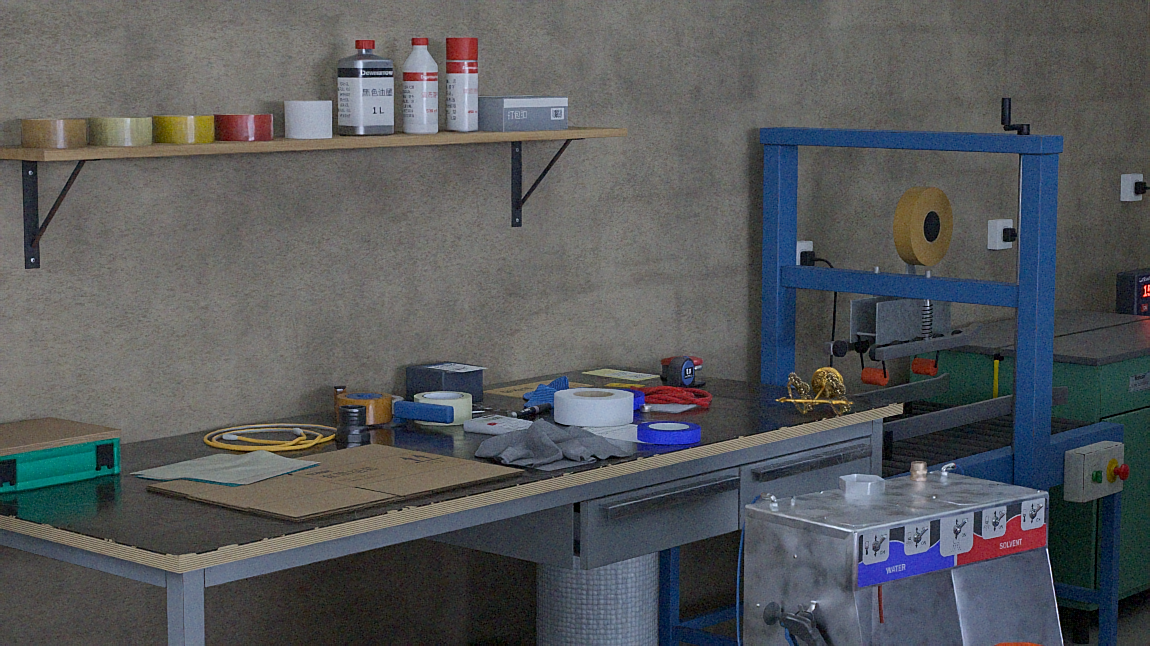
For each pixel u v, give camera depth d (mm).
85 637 4039
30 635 3947
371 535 3484
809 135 5264
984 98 6252
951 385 5822
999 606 3578
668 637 5109
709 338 5379
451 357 4703
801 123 5594
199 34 4122
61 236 3926
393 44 4499
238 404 4268
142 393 4091
